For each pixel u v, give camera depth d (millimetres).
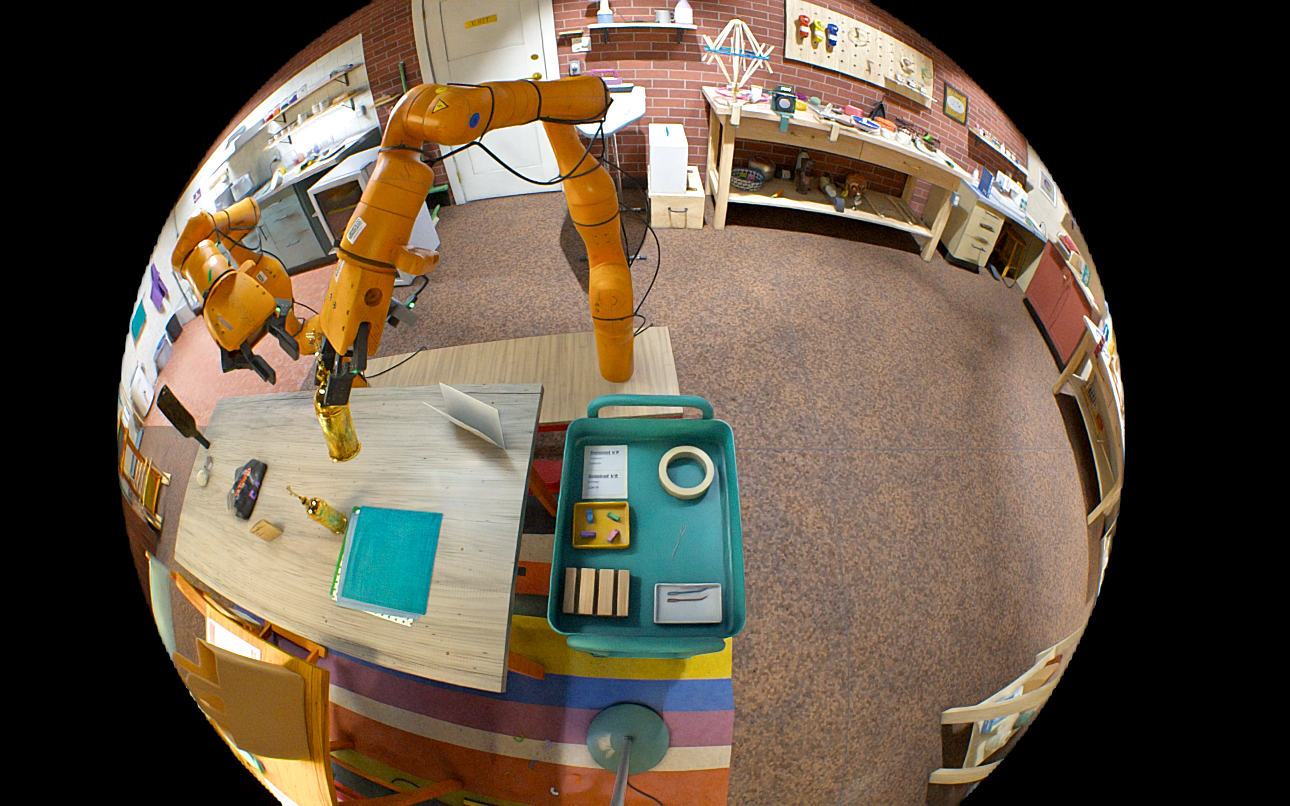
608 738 1070
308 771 407
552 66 1877
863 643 1183
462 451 799
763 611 1285
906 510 1425
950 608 1189
